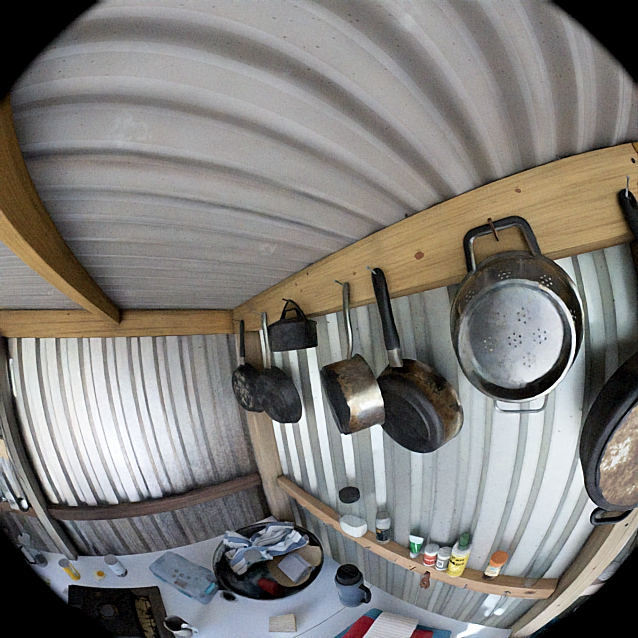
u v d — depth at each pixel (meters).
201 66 0.091
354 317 0.606
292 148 0.220
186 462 0.835
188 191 0.240
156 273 0.491
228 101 0.129
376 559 0.517
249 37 0.072
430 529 0.397
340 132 0.196
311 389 0.768
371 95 0.139
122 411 0.701
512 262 0.206
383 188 0.296
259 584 0.443
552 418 0.243
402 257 0.384
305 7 0.056
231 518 0.873
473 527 0.316
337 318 0.693
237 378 0.928
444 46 0.076
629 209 0.080
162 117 0.129
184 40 0.059
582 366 0.209
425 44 0.077
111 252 0.318
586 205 0.142
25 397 0.351
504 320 0.204
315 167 0.258
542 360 0.173
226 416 1.014
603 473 0.078
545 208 0.193
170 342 0.901
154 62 0.066
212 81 0.107
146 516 0.587
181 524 0.699
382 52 0.100
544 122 0.117
